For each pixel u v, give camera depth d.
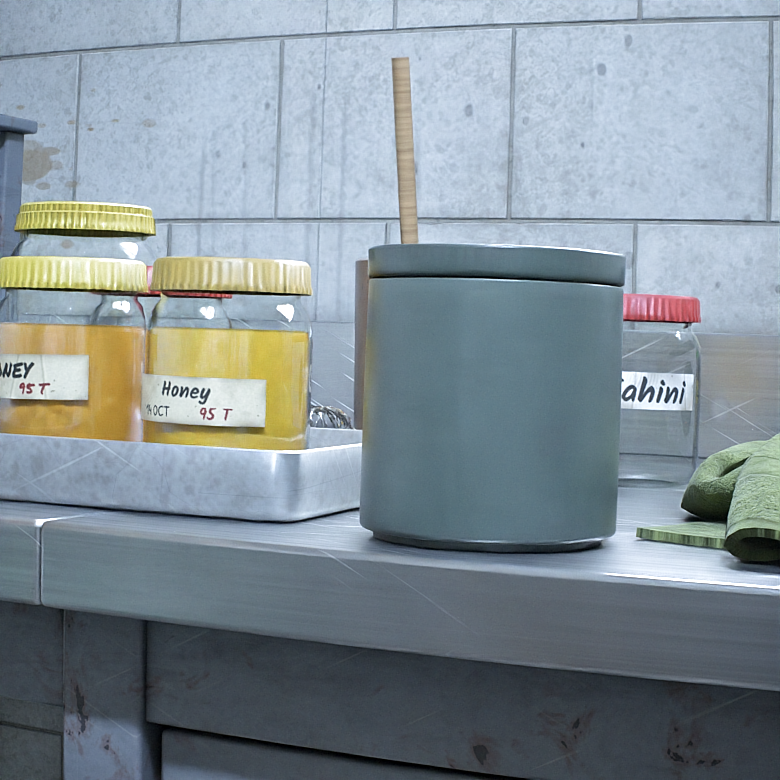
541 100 1.238
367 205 1.301
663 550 0.625
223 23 1.354
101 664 0.679
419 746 0.624
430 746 0.622
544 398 0.599
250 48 1.344
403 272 0.611
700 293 1.189
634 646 0.551
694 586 0.542
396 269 0.614
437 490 0.603
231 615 0.617
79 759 0.685
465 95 1.264
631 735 0.588
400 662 0.626
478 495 0.598
